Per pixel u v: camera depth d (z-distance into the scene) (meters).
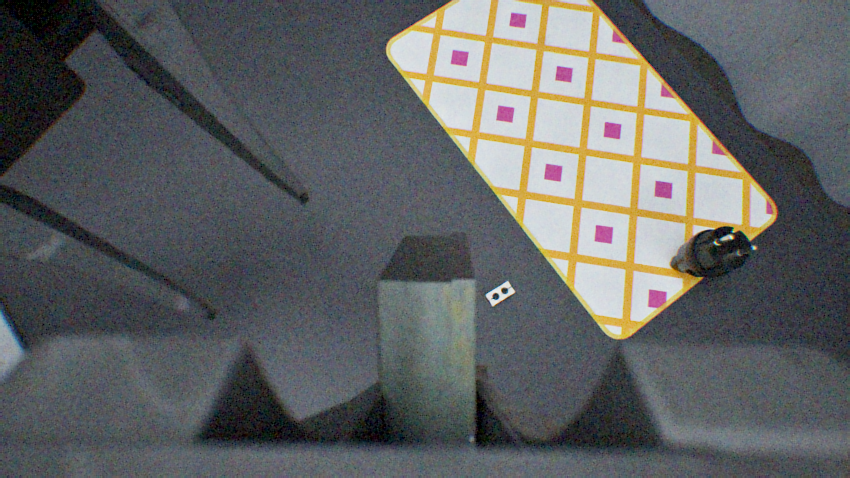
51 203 0.479
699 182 0.500
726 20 0.496
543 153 0.502
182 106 0.156
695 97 0.523
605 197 0.494
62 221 0.142
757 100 0.498
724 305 0.476
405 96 0.514
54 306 0.458
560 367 0.459
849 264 0.488
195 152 0.494
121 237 0.473
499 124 0.508
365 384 0.450
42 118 0.156
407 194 0.491
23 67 0.140
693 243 0.423
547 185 0.495
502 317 0.467
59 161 0.488
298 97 0.510
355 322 0.462
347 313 0.464
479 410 0.132
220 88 0.133
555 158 0.501
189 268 0.469
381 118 0.508
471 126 0.506
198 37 0.522
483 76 0.519
